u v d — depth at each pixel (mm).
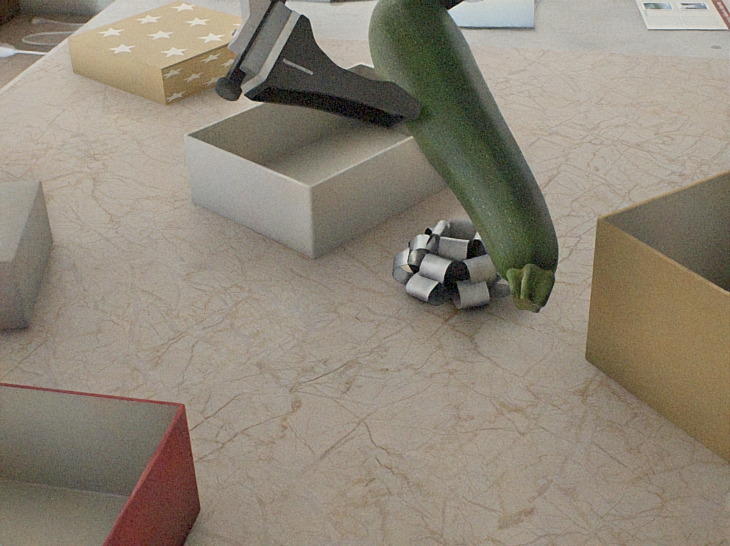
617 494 498
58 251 703
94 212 747
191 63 907
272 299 647
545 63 956
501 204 537
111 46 934
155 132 857
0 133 867
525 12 1069
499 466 517
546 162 790
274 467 521
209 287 660
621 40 1004
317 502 500
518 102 884
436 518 489
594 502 494
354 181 685
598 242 546
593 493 499
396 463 521
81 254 699
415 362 589
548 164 787
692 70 932
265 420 551
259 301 645
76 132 863
